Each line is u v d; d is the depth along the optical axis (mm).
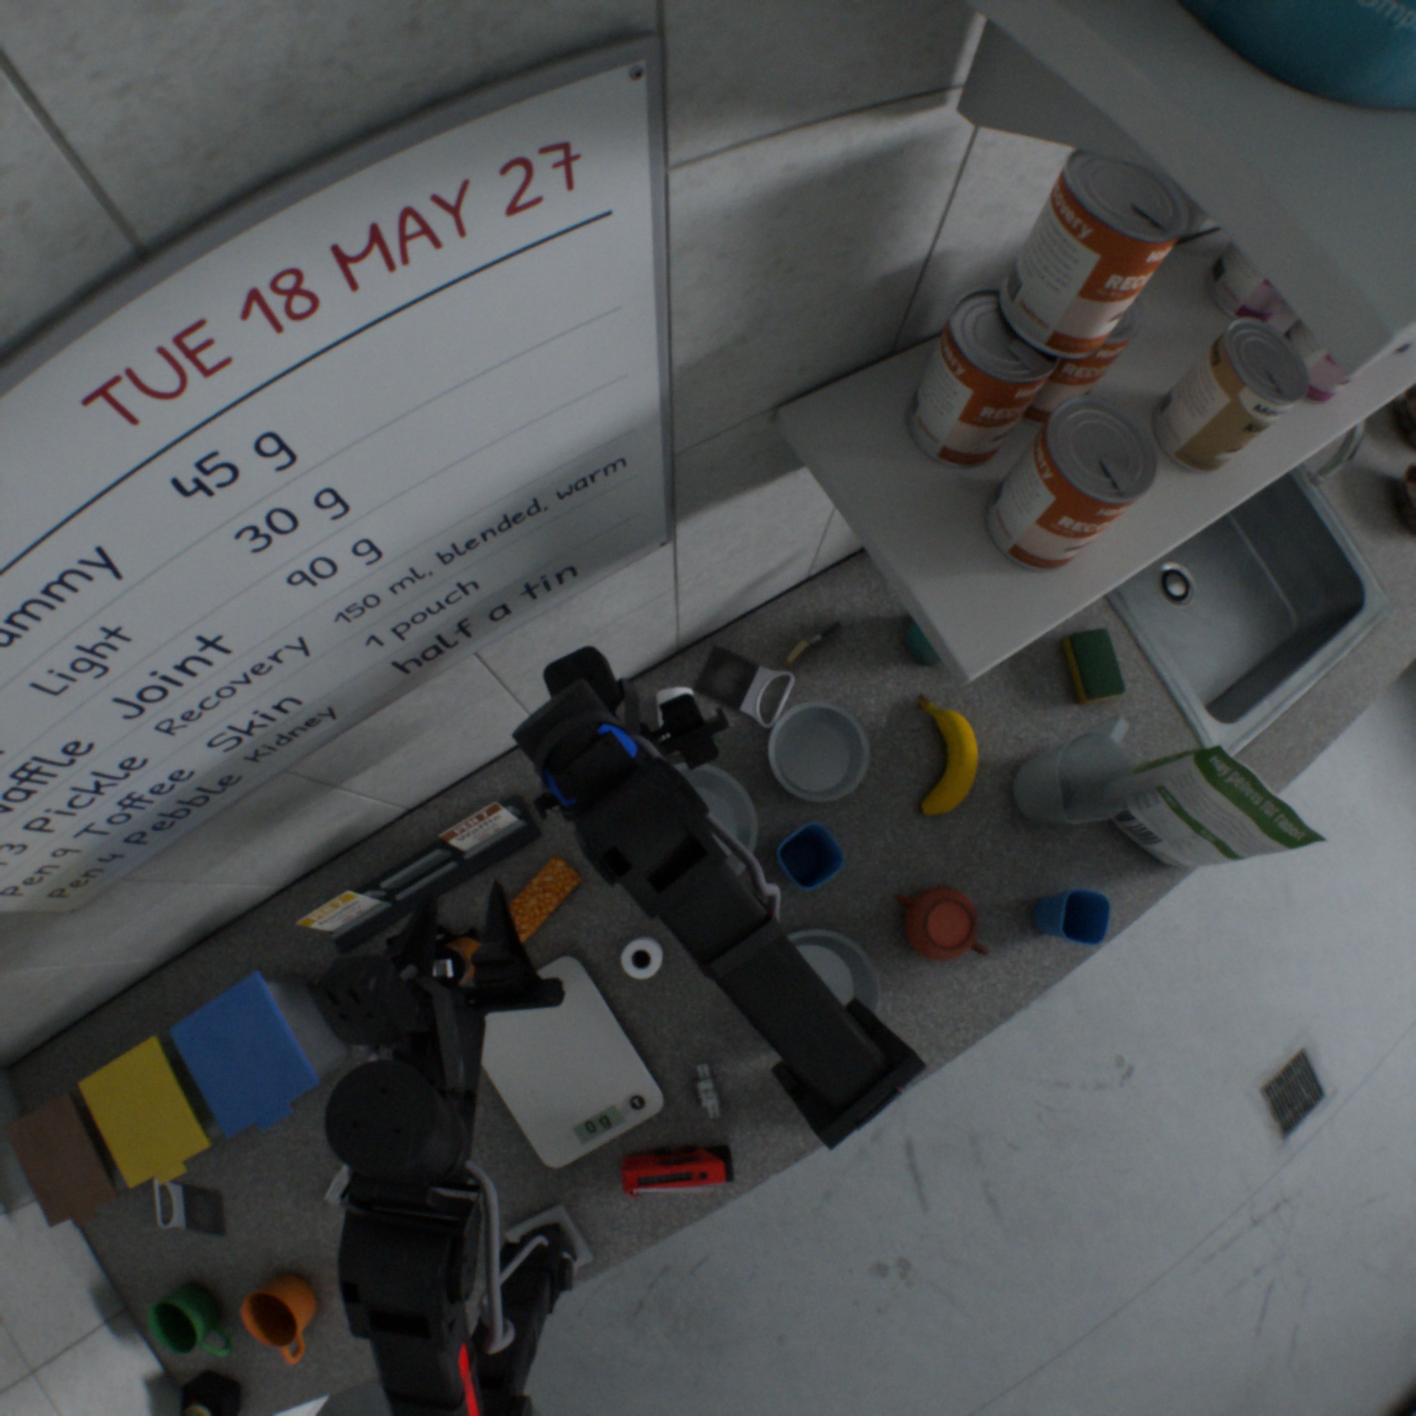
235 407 261
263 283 220
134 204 174
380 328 272
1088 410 428
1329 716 1013
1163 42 170
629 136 248
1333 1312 1629
